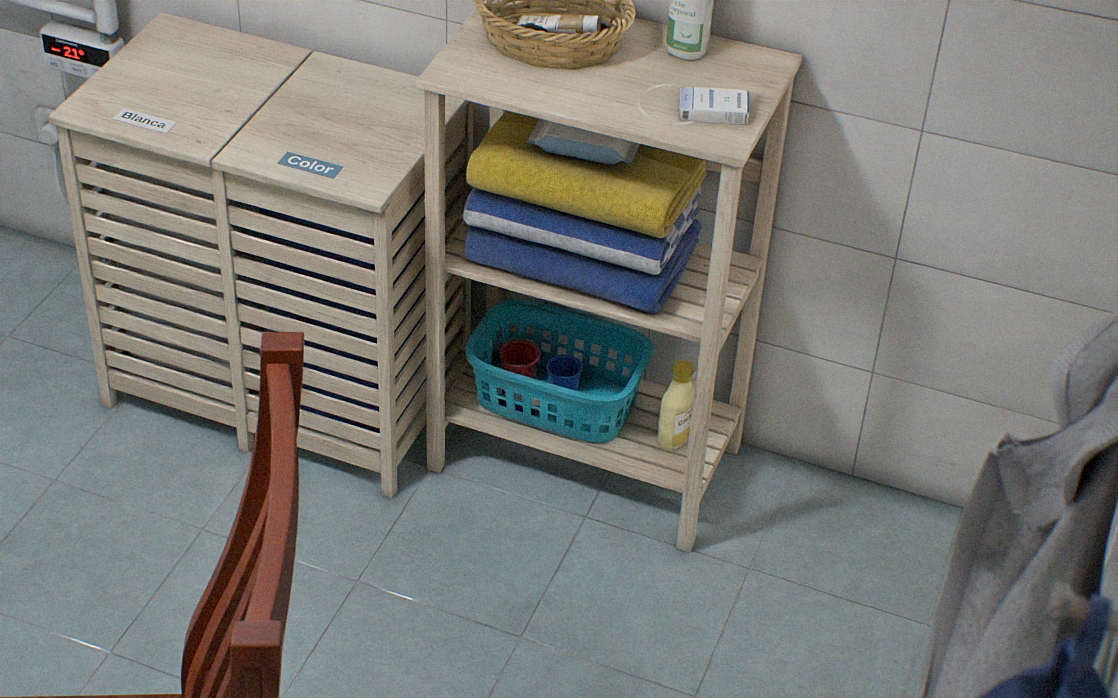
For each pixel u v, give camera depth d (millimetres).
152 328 3343
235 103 3120
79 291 3785
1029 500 1366
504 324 3402
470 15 2993
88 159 3143
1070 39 2724
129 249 3244
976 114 2856
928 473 3326
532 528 3298
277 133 3055
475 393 3391
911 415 3262
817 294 3184
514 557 3246
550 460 3427
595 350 3471
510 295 3474
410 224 3069
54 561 3235
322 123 3078
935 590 3198
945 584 1480
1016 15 2734
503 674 3053
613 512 3329
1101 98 2760
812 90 2946
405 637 3110
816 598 3182
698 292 3069
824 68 2913
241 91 3147
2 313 3732
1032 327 3050
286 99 3130
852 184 3021
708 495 3362
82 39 3412
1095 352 1304
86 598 3172
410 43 3211
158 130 3057
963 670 1505
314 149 3022
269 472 2138
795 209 3096
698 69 2876
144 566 3226
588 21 2917
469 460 3425
